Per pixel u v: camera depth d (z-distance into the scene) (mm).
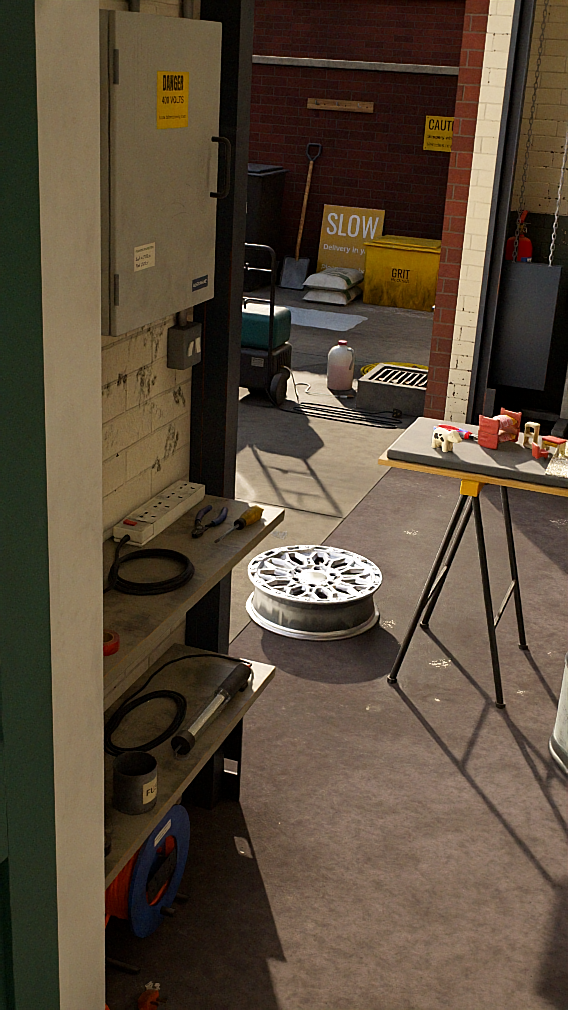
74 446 1482
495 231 5530
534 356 5723
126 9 1984
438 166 9142
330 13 13016
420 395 6214
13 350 1232
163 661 2614
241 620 3899
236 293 2452
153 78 1854
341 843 2816
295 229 9738
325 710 3388
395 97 9084
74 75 1327
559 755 3171
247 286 9266
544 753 3237
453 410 5852
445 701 3473
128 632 1916
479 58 5251
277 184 9225
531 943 2529
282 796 2983
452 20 12580
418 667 3660
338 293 8955
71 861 1696
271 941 2492
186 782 2204
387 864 2752
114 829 2043
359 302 9162
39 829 1486
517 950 2506
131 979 2368
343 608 3800
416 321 8599
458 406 5835
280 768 3100
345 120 9284
